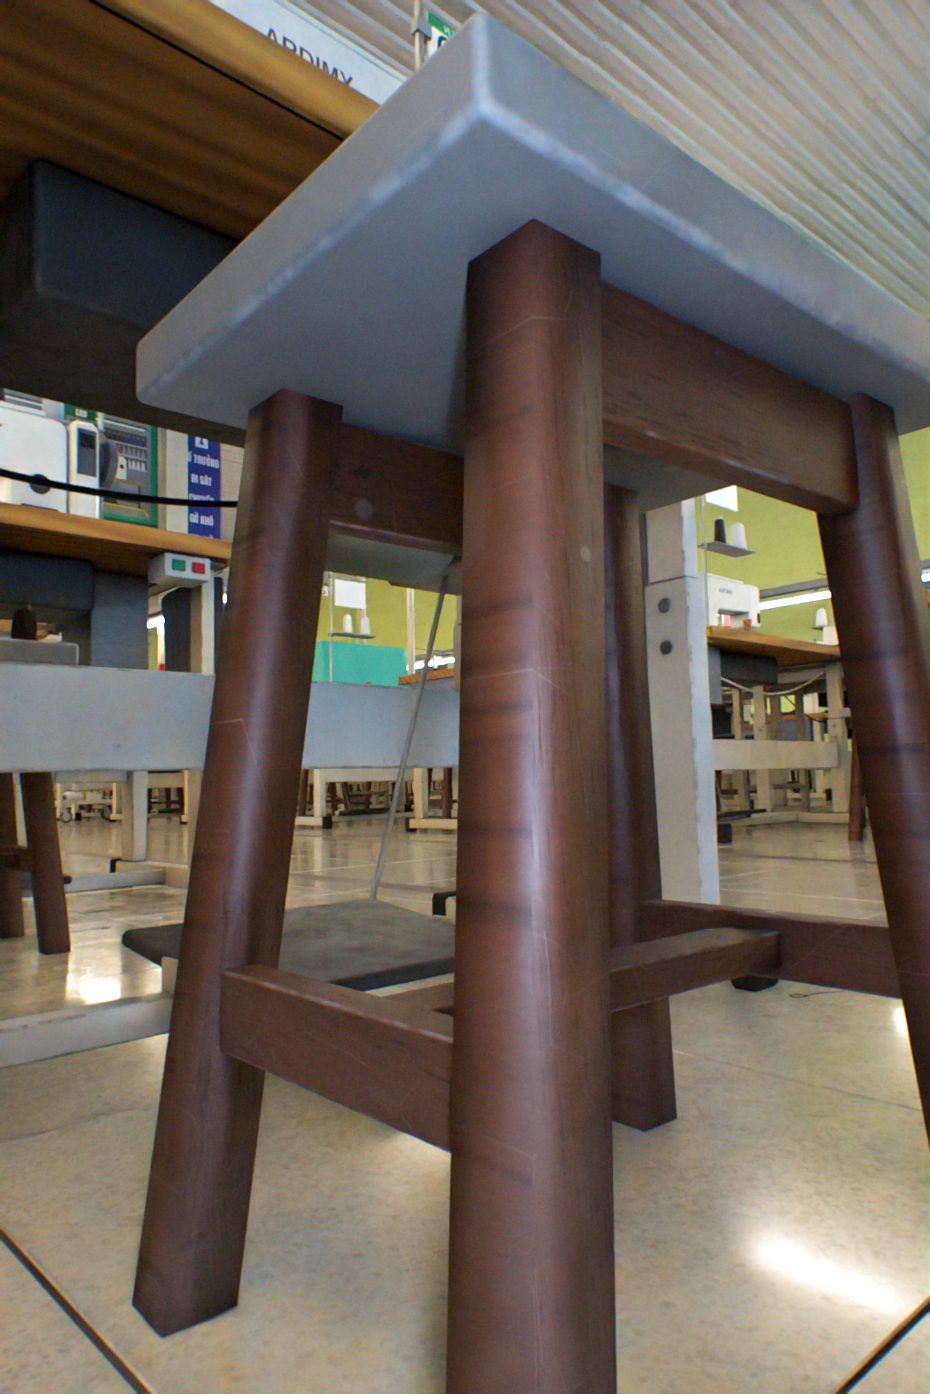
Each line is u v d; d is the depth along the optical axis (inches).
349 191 12.33
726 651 141.36
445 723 50.93
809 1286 16.50
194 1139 15.88
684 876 41.47
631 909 23.59
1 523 65.20
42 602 72.90
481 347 12.83
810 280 14.97
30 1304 16.61
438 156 11.15
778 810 196.27
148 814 278.25
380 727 47.89
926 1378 14.00
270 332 15.29
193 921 16.92
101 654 78.81
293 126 26.85
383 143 11.76
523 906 10.61
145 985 43.11
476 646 11.95
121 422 398.93
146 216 29.81
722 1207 19.52
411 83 11.35
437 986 15.88
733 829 155.92
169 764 40.03
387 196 11.88
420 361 16.45
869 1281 16.63
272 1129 24.56
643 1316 15.69
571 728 11.40
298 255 13.34
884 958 18.98
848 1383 13.98
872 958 19.16
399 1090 12.25
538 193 11.87
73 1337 15.58
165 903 74.08
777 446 16.48
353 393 17.72
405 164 11.42
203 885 16.83
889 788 18.38
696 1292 16.37
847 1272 16.94
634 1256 17.62
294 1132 24.30
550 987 10.53
